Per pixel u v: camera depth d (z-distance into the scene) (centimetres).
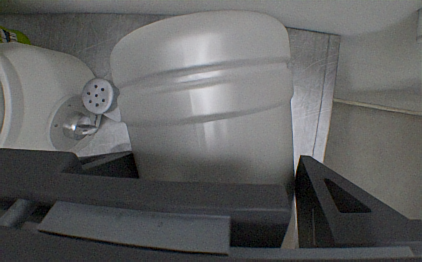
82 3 28.5
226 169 7.6
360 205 7.1
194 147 7.5
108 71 32.6
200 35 6.5
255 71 7.3
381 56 34.6
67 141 26.0
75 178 5.1
